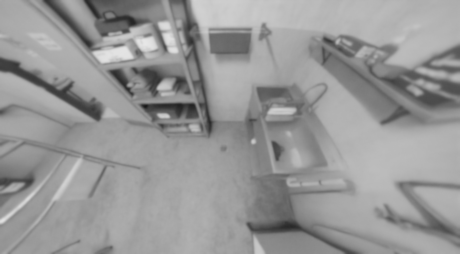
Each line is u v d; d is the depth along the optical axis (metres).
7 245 1.061
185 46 0.811
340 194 0.719
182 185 1.482
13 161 1.414
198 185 1.482
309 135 0.958
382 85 0.394
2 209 1.252
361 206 0.573
